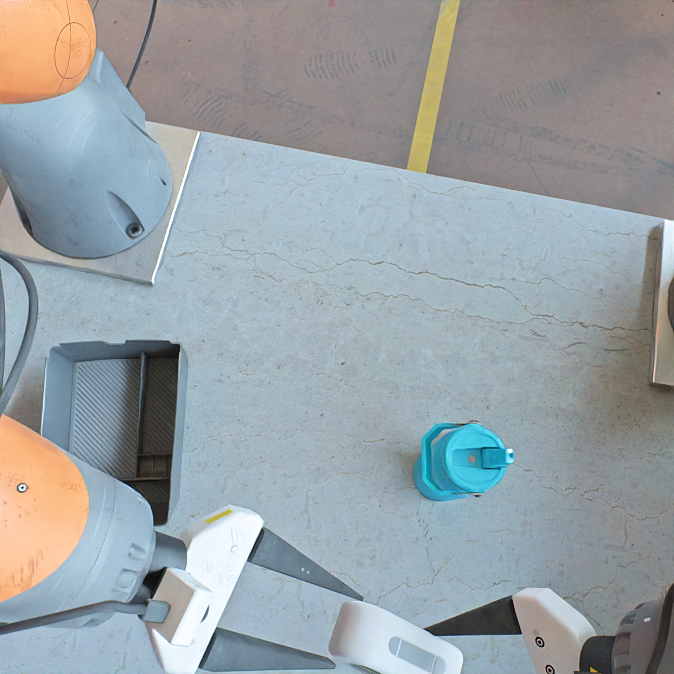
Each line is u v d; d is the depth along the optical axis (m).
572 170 1.939
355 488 0.872
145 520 0.428
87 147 0.788
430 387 0.913
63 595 0.383
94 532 0.393
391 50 2.057
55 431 0.848
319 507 0.864
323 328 0.937
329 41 2.064
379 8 2.104
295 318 0.941
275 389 0.910
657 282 0.955
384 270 0.964
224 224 0.983
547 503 0.869
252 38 2.063
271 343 0.929
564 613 0.491
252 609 0.826
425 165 1.937
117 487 0.429
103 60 0.879
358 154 1.946
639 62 2.056
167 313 0.940
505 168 1.938
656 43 2.078
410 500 0.868
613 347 0.934
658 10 2.117
